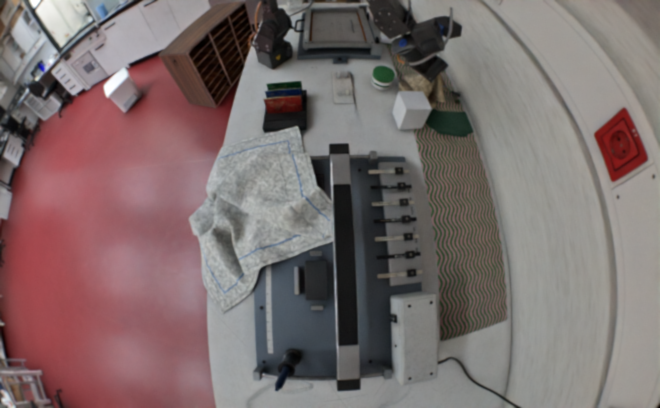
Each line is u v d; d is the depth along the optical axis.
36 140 1.783
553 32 0.189
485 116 0.553
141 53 1.837
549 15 0.179
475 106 0.596
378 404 0.354
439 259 0.474
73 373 0.659
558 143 0.296
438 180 0.544
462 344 0.396
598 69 0.124
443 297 0.441
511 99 0.427
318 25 0.748
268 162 0.498
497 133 0.509
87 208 1.290
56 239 1.155
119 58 1.806
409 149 0.577
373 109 0.626
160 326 1.016
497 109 0.492
